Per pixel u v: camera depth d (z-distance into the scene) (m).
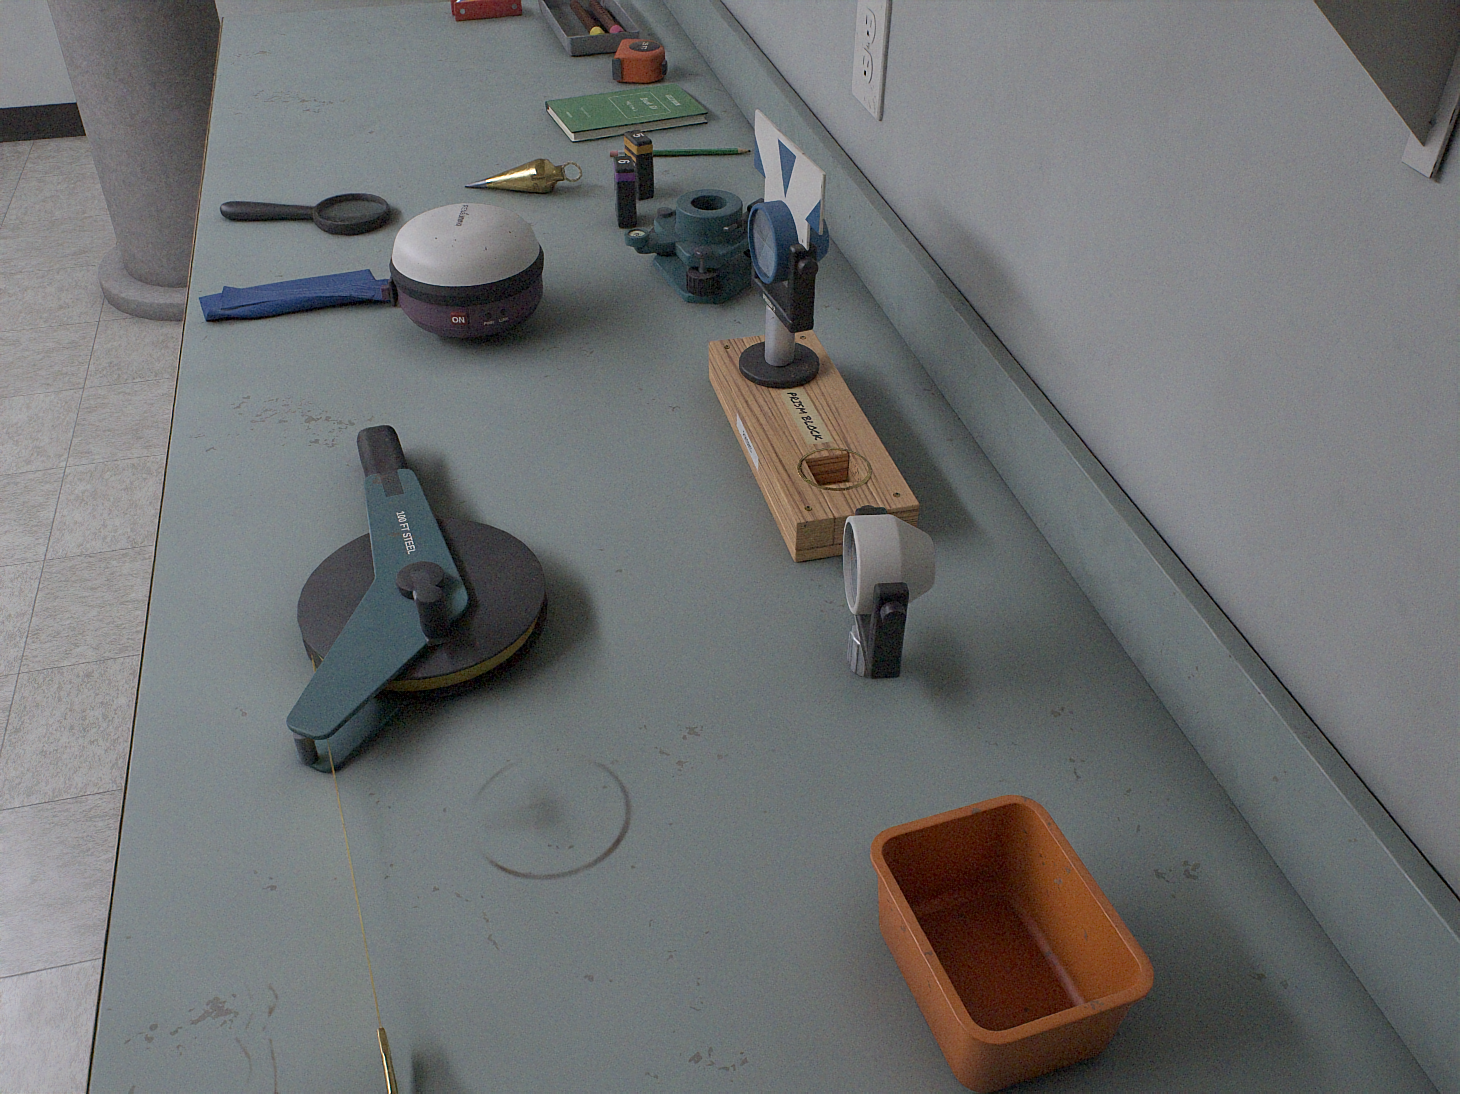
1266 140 0.740
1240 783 0.828
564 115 1.705
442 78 1.848
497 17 2.060
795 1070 0.697
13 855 1.908
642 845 0.812
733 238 1.342
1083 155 0.940
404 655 0.890
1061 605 0.989
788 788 0.848
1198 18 0.784
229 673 0.925
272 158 1.626
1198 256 0.821
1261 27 0.730
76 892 1.859
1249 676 0.804
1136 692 0.918
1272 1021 0.722
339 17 2.054
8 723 2.109
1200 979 0.742
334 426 1.167
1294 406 0.752
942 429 1.172
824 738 0.882
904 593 0.838
